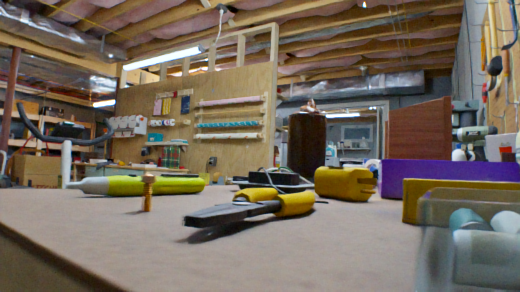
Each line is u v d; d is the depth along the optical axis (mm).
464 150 565
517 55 877
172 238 122
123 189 258
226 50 3727
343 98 4822
